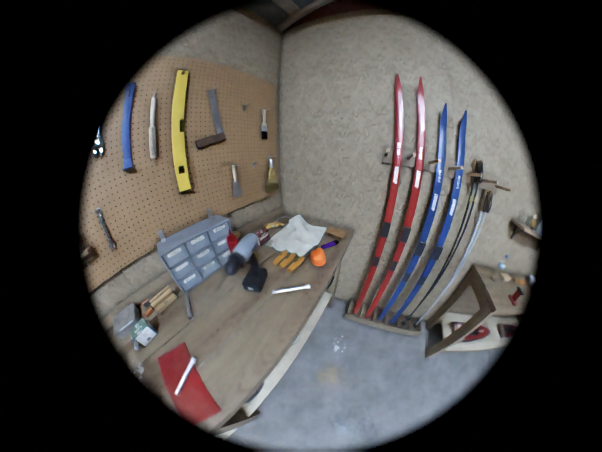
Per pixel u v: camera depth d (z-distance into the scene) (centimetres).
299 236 86.7
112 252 16.3
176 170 38.3
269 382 47.1
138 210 27.4
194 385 11.8
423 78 32.1
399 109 49.6
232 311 38.7
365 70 45.9
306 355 82.7
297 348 71.3
